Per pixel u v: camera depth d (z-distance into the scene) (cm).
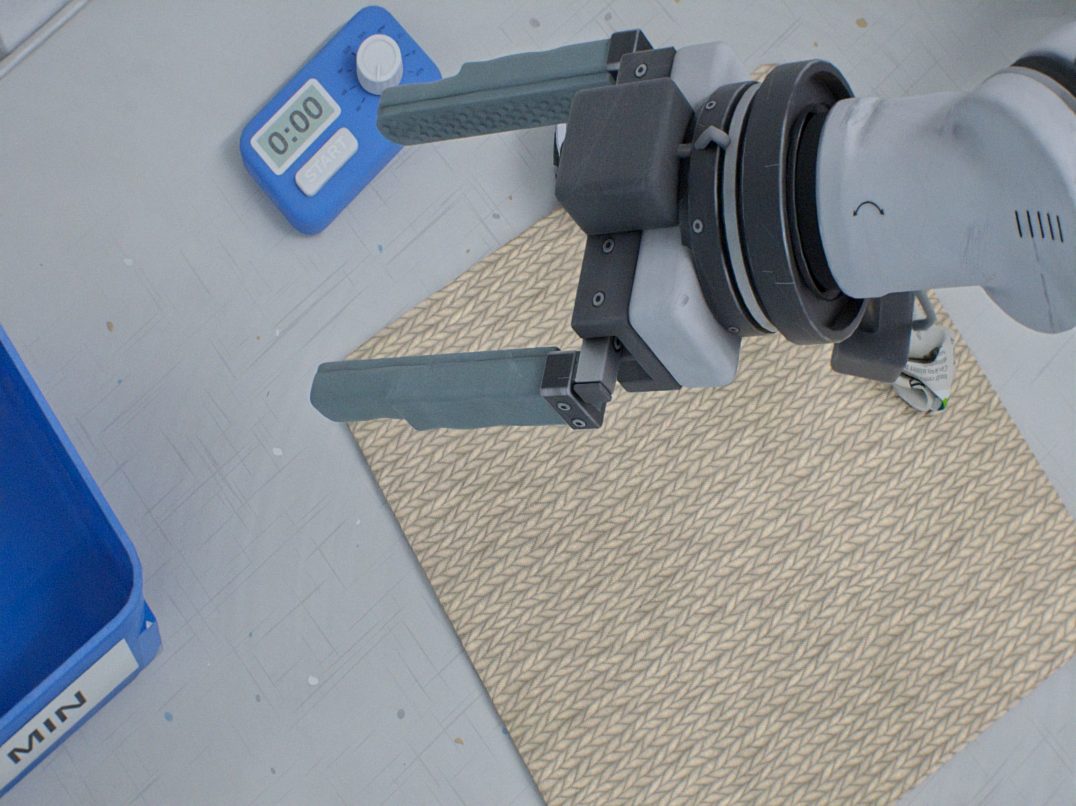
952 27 101.3
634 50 64.1
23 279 96.8
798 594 92.0
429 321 95.9
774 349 95.6
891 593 92.1
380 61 97.1
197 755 90.0
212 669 91.2
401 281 96.9
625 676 90.8
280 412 94.9
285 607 92.1
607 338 60.1
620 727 90.1
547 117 67.0
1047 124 51.8
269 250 97.4
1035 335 96.3
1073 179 51.4
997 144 53.2
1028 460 94.0
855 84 100.3
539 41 100.9
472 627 91.5
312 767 89.9
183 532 93.1
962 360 95.5
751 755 89.8
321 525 93.3
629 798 89.2
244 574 92.5
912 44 101.0
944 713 90.4
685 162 58.7
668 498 93.4
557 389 60.3
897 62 100.7
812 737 90.0
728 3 101.6
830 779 89.5
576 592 92.0
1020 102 52.3
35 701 81.6
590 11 101.4
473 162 98.8
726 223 57.5
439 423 64.6
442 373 63.3
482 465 93.8
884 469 93.9
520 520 93.0
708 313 59.1
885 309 65.0
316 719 90.5
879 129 56.4
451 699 90.9
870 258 56.2
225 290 96.7
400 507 93.1
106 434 94.5
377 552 92.9
